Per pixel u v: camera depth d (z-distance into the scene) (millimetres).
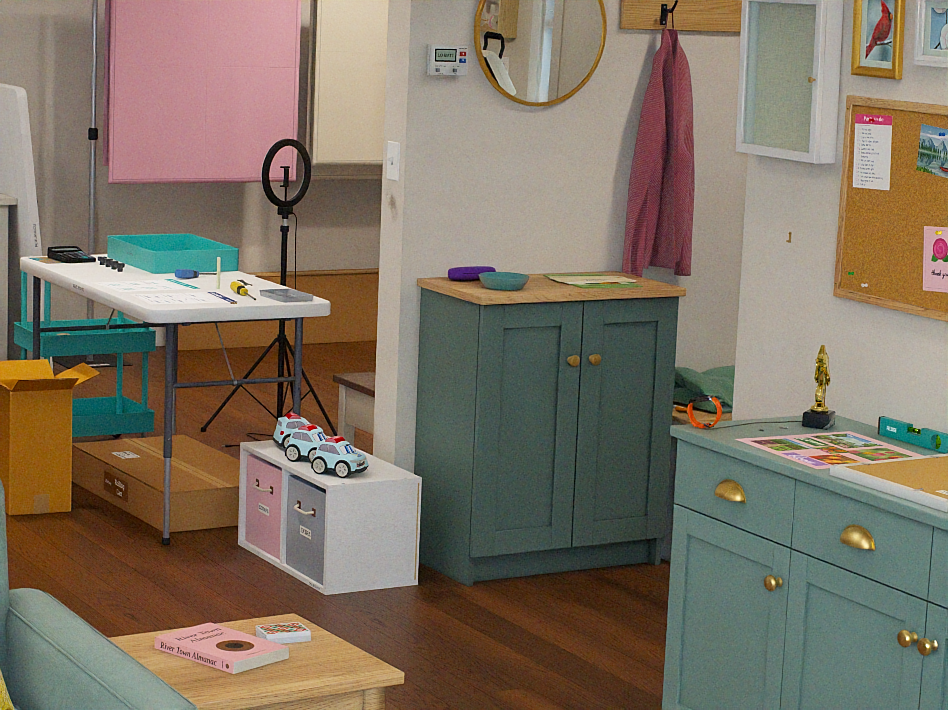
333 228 10862
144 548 6932
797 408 5412
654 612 6470
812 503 4646
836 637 4612
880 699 4500
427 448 6828
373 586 6583
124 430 8185
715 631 4976
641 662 5996
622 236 7164
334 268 10900
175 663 4125
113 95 9848
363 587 6567
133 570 6680
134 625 6135
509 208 6942
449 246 6860
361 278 10811
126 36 9833
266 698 3980
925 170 4957
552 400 6681
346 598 6483
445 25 6728
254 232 10660
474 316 6545
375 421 6983
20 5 9922
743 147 5441
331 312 10762
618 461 6836
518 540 6695
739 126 5449
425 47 6707
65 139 10126
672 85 7038
